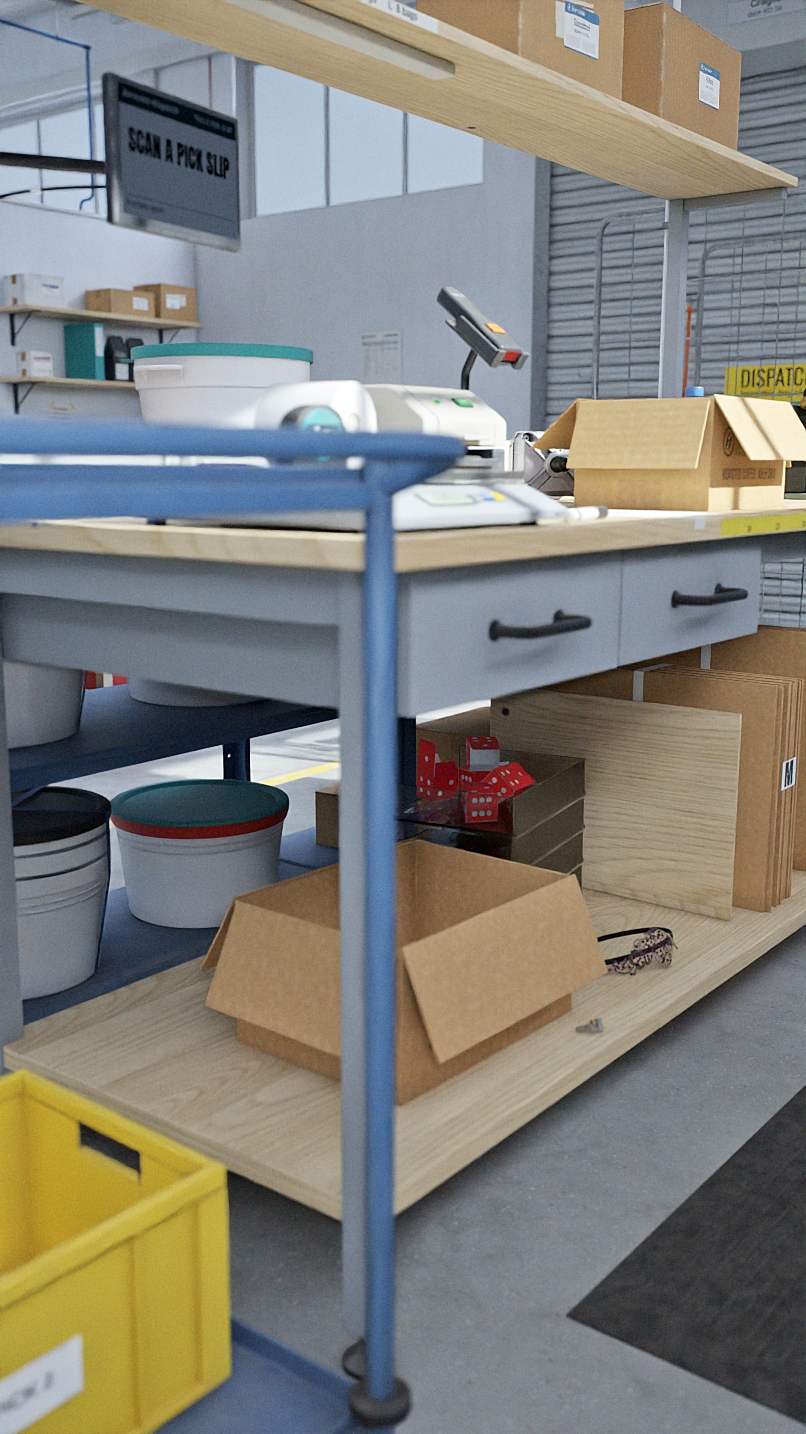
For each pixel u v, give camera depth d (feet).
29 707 6.430
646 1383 4.658
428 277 22.935
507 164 21.656
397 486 3.193
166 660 4.949
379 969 3.462
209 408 7.358
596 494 6.577
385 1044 3.504
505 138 8.080
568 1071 5.592
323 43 6.254
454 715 10.810
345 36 5.963
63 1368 3.476
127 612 5.044
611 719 7.696
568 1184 5.940
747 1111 6.614
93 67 26.983
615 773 7.734
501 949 5.561
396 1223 5.632
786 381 19.140
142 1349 3.657
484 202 22.028
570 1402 4.563
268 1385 3.960
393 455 2.817
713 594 5.636
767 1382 4.627
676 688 7.688
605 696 7.986
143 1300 3.673
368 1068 3.530
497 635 4.568
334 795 9.314
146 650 5.010
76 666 5.282
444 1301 5.110
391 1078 3.536
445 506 4.408
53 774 6.178
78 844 6.717
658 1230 5.567
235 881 7.737
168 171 5.374
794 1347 4.786
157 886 7.709
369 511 3.242
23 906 6.558
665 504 6.370
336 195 24.460
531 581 4.744
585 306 20.932
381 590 3.273
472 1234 5.554
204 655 4.818
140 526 4.686
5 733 5.623
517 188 21.609
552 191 21.016
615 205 20.363
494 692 4.641
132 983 6.518
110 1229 3.506
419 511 4.261
